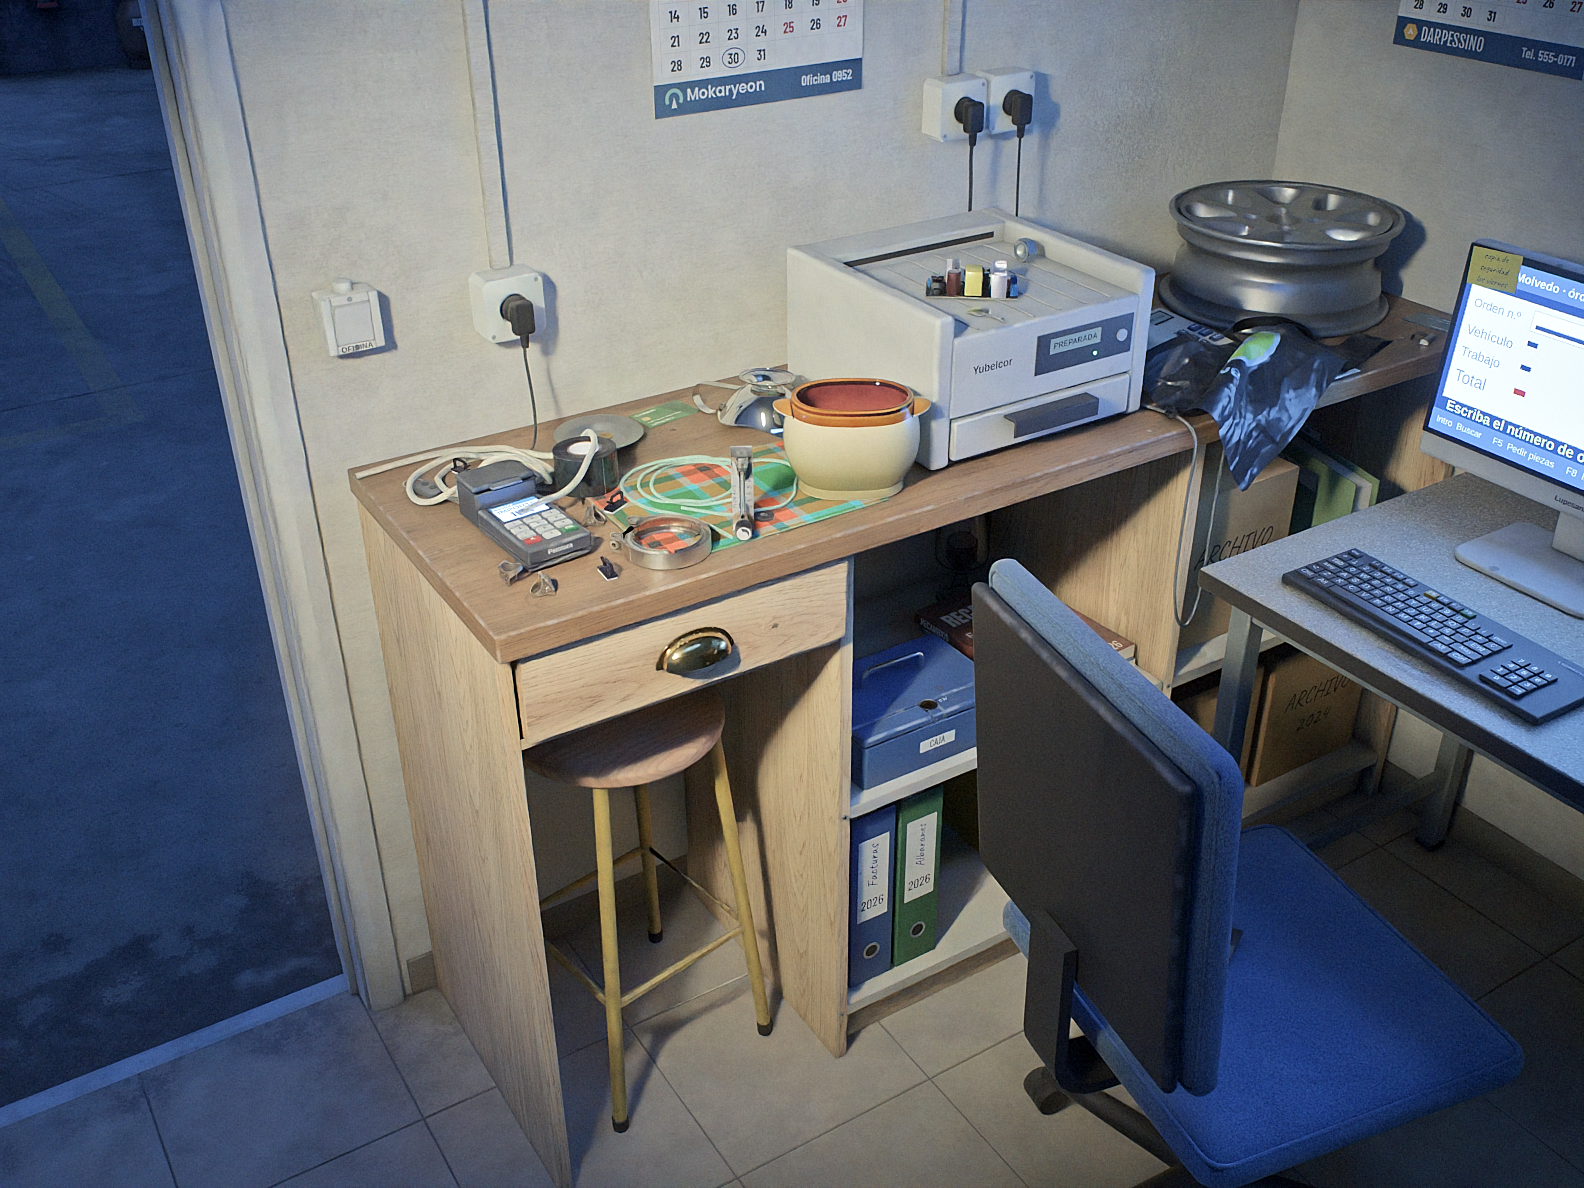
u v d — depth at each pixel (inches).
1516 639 75.38
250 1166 84.89
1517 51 88.42
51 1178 84.29
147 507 154.95
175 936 100.81
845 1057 91.39
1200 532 91.44
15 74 339.18
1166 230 103.01
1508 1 88.06
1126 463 80.38
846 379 75.33
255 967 98.28
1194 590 93.59
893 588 102.51
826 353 82.10
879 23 84.29
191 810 112.32
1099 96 94.89
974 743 86.70
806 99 83.88
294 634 81.25
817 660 79.05
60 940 100.56
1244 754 104.61
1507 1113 87.44
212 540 148.71
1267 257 91.63
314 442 77.19
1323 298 92.58
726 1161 85.00
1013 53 89.99
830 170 86.68
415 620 75.45
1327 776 108.38
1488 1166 84.27
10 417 174.90
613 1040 83.98
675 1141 86.15
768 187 84.98
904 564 102.10
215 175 68.84
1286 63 102.32
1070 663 59.84
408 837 90.90
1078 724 58.64
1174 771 53.24
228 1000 95.79
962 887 98.52
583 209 79.59
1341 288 92.87
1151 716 55.42
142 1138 86.60
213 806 112.71
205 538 149.08
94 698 125.12
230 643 132.32
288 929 101.31
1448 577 81.99
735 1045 92.27
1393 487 103.04
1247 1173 63.04
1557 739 69.19
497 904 77.12
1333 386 87.07
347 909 90.90
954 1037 92.70
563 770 77.19
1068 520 96.18
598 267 81.49
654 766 77.39
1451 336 84.20
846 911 85.77
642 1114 87.82
